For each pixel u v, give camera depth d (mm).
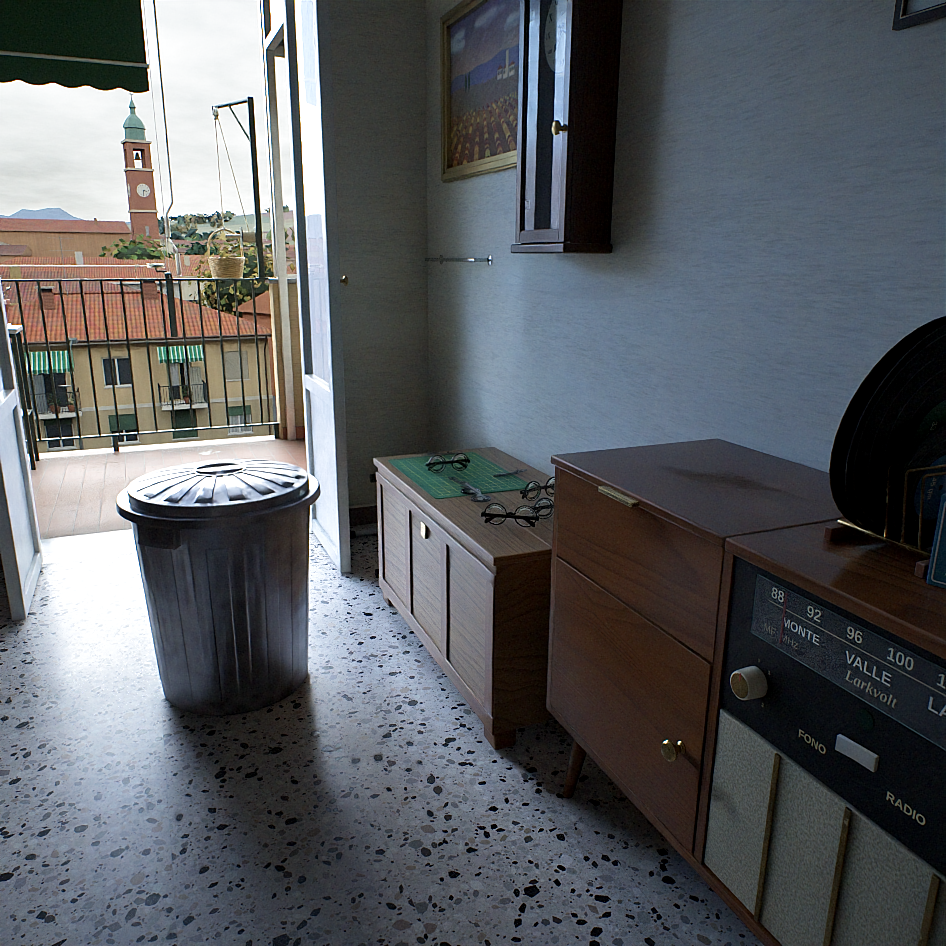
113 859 1521
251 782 1746
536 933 1360
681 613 1199
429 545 2143
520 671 1827
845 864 952
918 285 1230
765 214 1509
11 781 1745
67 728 1942
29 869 1495
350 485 3371
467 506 2055
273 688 2029
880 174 1272
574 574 1498
